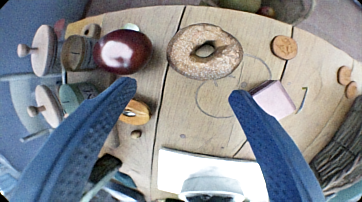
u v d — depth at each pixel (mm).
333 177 63
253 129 53
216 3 285
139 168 254
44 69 69
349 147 68
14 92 173
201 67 110
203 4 316
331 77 91
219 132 161
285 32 92
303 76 106
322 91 102
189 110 158
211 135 166
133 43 88
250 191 191
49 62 68
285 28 89
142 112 146
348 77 74
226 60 101
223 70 107
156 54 140
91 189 137
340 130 101
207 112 154
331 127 111
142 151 217
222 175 179
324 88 100
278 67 112
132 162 248
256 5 202
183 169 192
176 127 173
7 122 389
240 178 174
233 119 149
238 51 98
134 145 215
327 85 97
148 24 125
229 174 174
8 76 131
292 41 90
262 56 112
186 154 179
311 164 134
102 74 151
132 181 302
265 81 122
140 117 150
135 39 89
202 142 174
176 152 182
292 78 111
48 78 287
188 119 164
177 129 174
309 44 87
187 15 112
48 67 71
